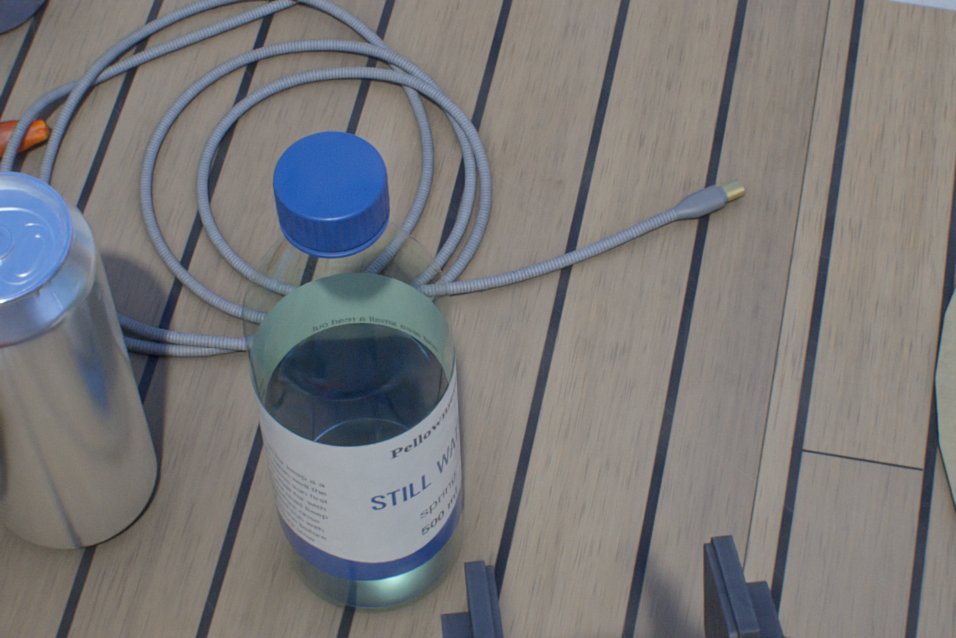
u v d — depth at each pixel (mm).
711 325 899
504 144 953
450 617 539
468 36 987
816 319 900
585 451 868
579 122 959
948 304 902
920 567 836
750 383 884
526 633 825
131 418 806
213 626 829
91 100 972
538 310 905
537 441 871
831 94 965
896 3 993
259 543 848
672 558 841
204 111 967
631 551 843
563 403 880
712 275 913
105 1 1004
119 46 978
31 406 752
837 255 917
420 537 788
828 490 856
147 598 836
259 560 844
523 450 869
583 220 930
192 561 845
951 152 946
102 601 836
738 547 843
